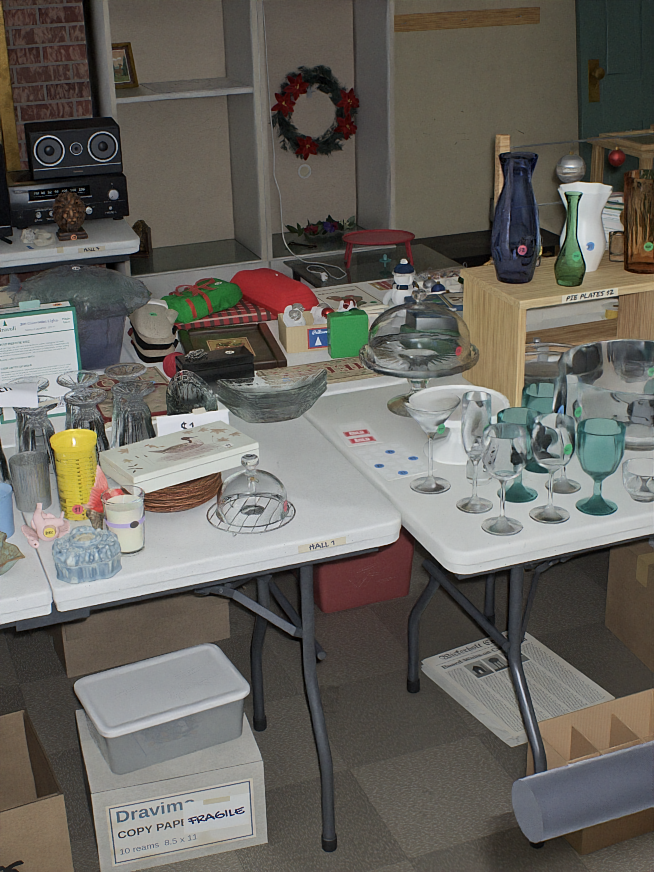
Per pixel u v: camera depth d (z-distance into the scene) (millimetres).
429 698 2973
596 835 2466
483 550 2082
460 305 2858
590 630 3226
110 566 2014
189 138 5157
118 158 4260
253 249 5151
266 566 2122
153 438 2280
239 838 2503
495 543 2098
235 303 3211
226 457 2228
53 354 2612
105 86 4671
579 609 3322
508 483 2308
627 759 645
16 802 2626
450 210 5711
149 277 4897
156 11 4930
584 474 2335
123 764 2448
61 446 2157
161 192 5195
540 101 5678
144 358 2955
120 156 4261
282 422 2603
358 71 5259
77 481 2183
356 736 2845
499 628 3247
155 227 5238
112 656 3119
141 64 4982
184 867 2471
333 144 5322
